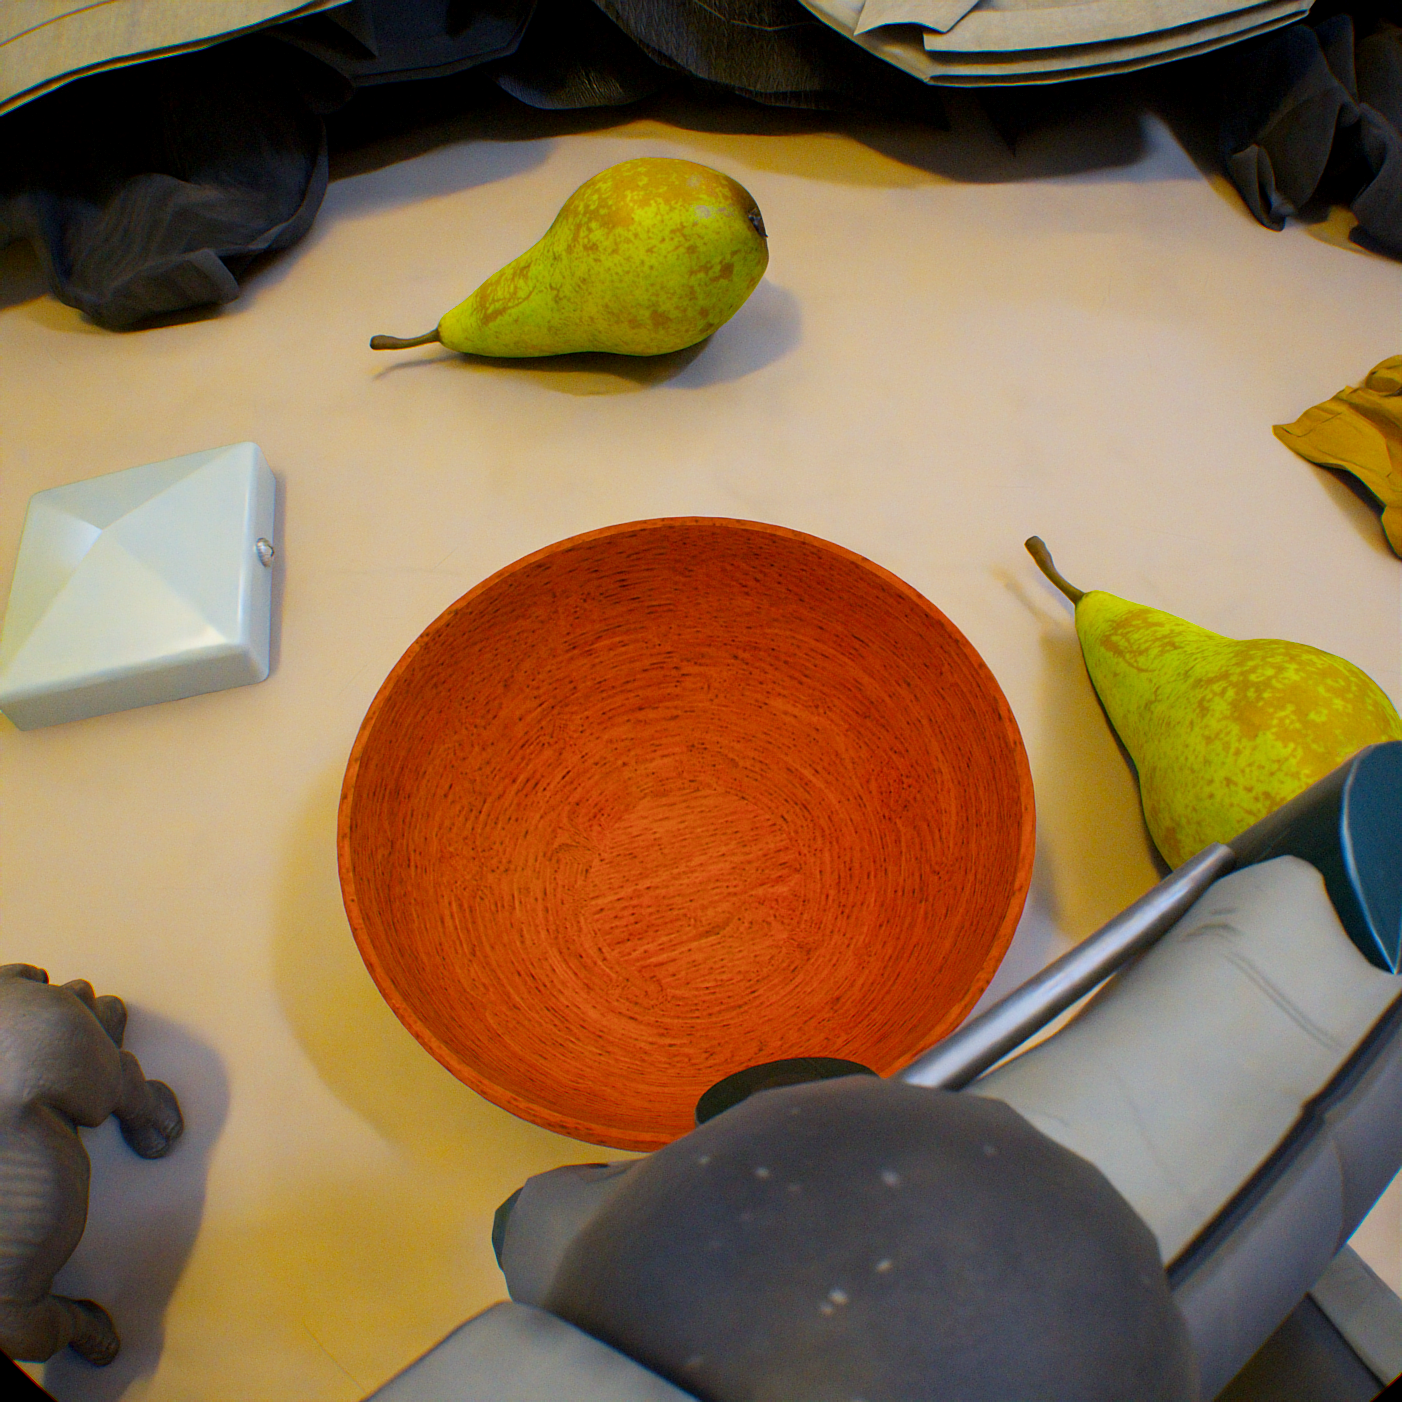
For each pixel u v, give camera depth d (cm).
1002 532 28.0
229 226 33.8
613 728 23.2
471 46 35.1
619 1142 15.1
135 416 31.6
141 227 33.0
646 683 23.2
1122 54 31.8
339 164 39.2
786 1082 7.9
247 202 34.4
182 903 22.8
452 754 21.2
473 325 30.7
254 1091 20.5
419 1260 18.7
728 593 22.5
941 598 26.9
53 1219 15.3
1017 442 29.8
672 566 22.2
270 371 32.4
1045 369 31.5
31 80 27.7
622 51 38.5
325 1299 18.2
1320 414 29.4
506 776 22.0
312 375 32.2
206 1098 20.4
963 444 29.8
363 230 36.4
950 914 19.2
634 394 31.2
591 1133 15.1
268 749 24.9
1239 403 30.7
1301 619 26.3
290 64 34.5
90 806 24.1
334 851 23.5
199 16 28.2
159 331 33.9
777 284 33.8
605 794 23.0
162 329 34.0
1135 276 34.1
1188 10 30.9
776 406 30.7
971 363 31.6
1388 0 34.9
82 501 26.8
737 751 23.3
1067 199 36.6
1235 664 19.8
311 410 31.3
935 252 34.7
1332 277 34.4
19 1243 14.6
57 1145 15.9
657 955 21.3
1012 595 26.9
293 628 26.9
